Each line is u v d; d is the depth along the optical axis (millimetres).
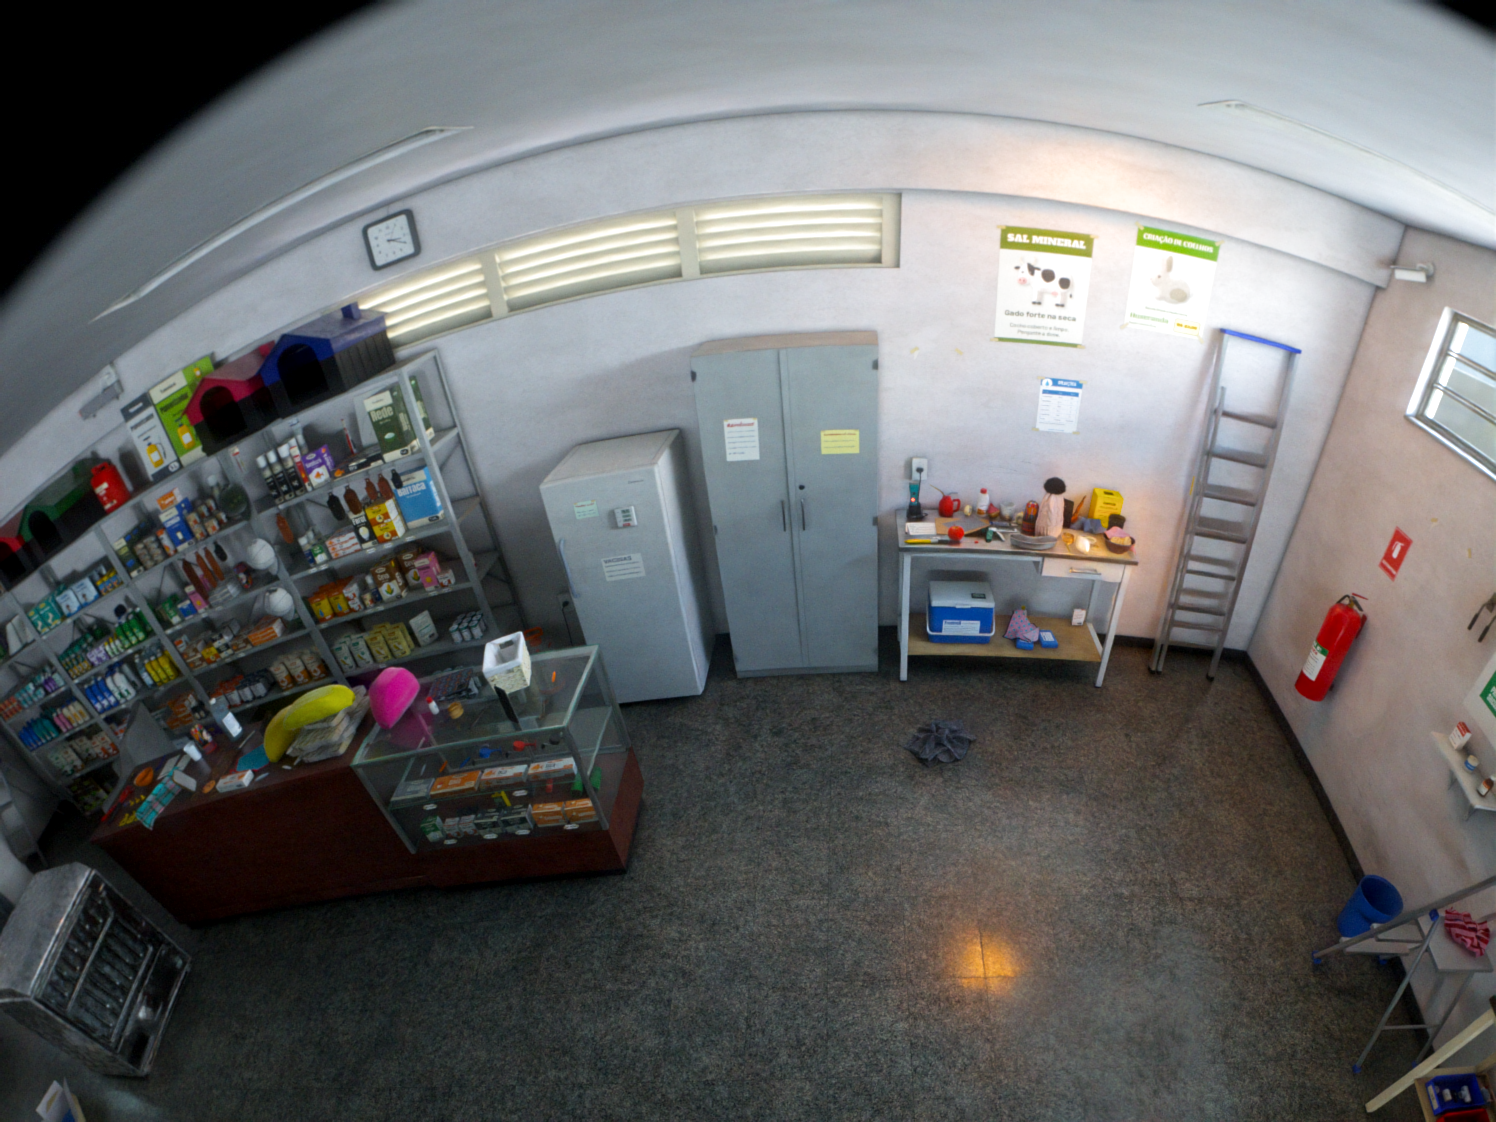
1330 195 1415
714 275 2030
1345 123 565
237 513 2093
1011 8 386
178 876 2589
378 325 1741
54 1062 2573
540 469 2762
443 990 2841
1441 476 2006
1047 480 2874
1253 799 3478
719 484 2712
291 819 2462
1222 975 2966
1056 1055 2776
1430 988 2761
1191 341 2311
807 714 3638
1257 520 3045
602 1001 2832
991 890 3122
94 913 2153
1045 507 2948
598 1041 2751
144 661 2651
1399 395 2036
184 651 2711
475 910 3035
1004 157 1521
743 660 3665
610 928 2993
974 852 3217
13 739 2848
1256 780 3550
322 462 2105
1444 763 2491
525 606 3502
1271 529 3235
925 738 3501
